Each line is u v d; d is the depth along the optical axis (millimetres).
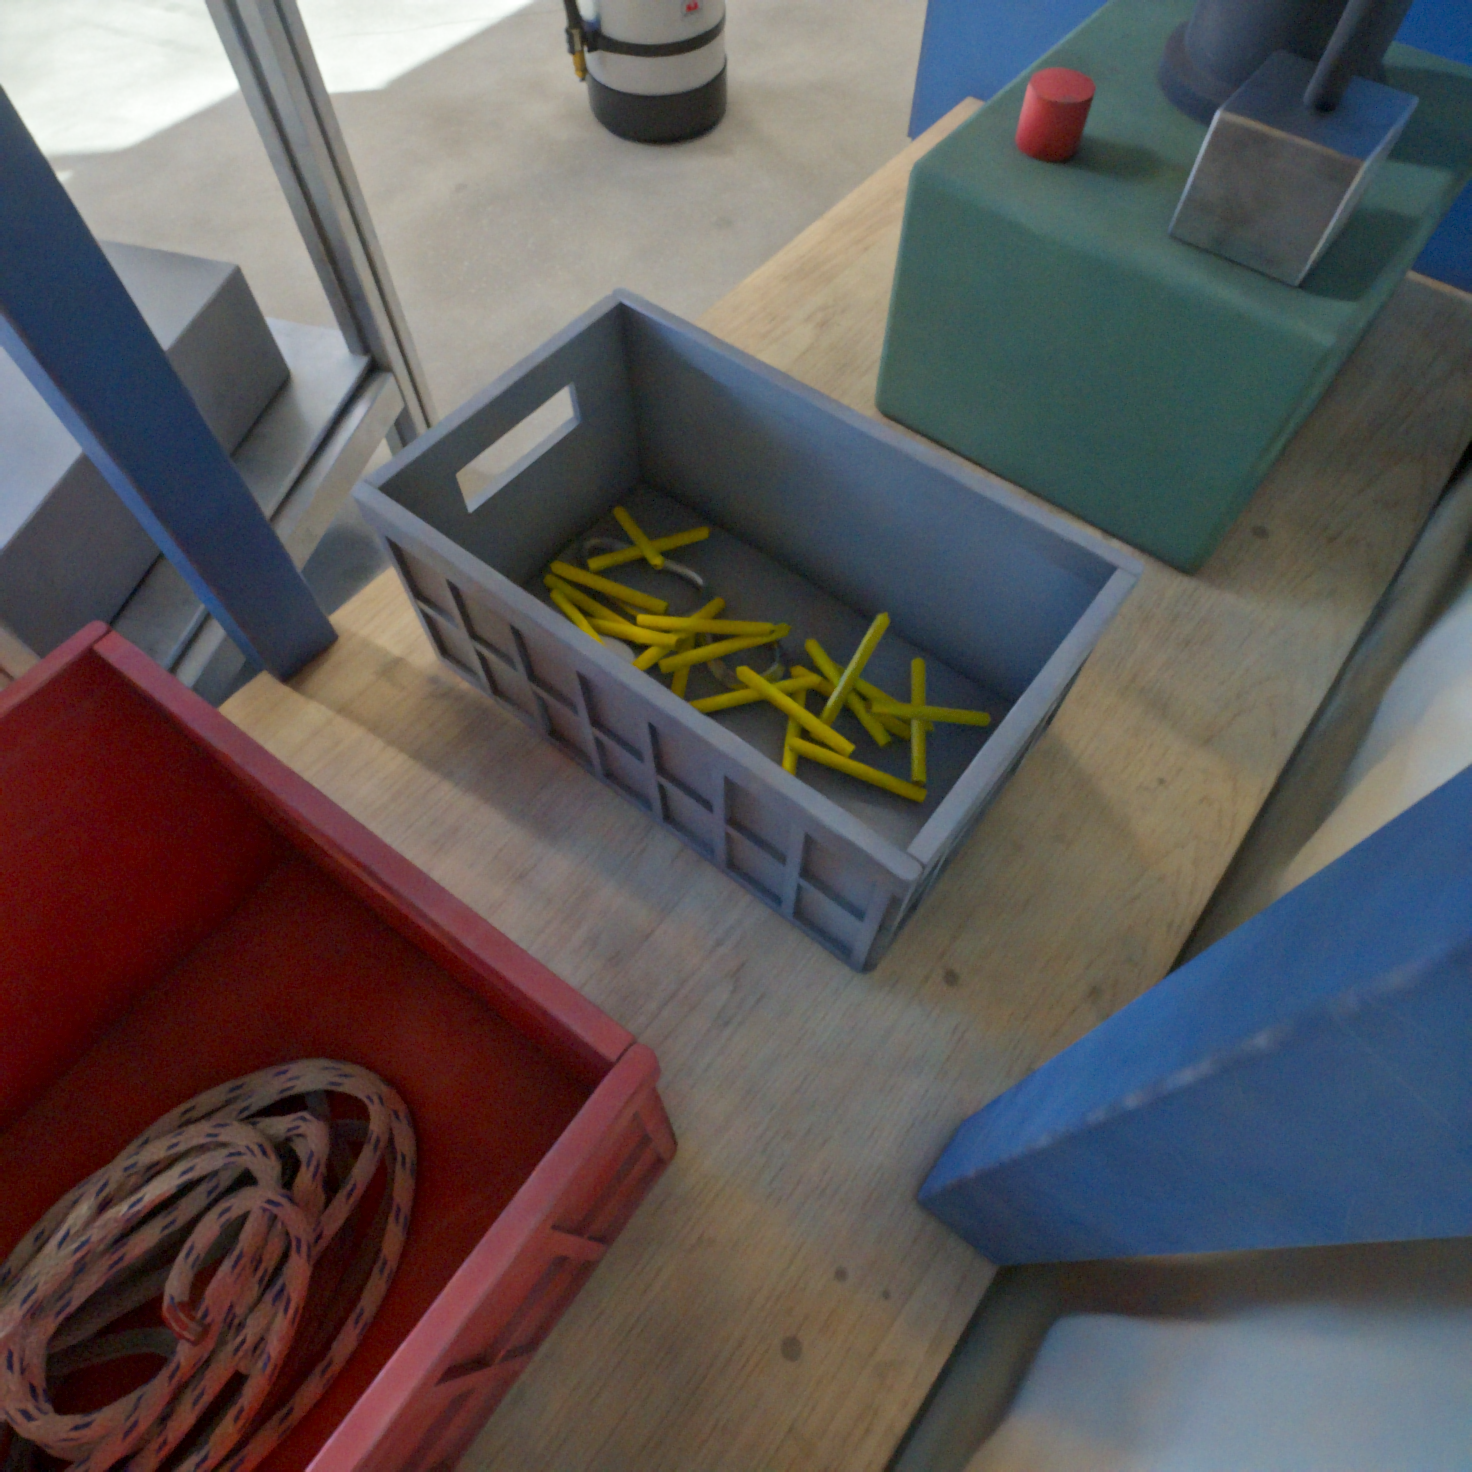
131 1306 440
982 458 733
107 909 481
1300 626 672
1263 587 689
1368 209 578
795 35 1394
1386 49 591
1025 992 546
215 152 1246
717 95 1243
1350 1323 257
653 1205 492
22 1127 506
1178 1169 236
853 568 640
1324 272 548
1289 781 778
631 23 1137
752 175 1223
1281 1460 248
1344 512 724
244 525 552
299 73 651
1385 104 507
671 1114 514
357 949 553
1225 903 713
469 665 633
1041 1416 415
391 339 817
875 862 417
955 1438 505
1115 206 579
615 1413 449
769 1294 473
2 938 437
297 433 782
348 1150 489
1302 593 686
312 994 541
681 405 635
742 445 623
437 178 1219
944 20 970
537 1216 293
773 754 617
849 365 803
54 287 409
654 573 689
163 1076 519
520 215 1181
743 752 440
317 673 651
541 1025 391
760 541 688
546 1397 452
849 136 1267
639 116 1223
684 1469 439
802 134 1269
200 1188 457
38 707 391
